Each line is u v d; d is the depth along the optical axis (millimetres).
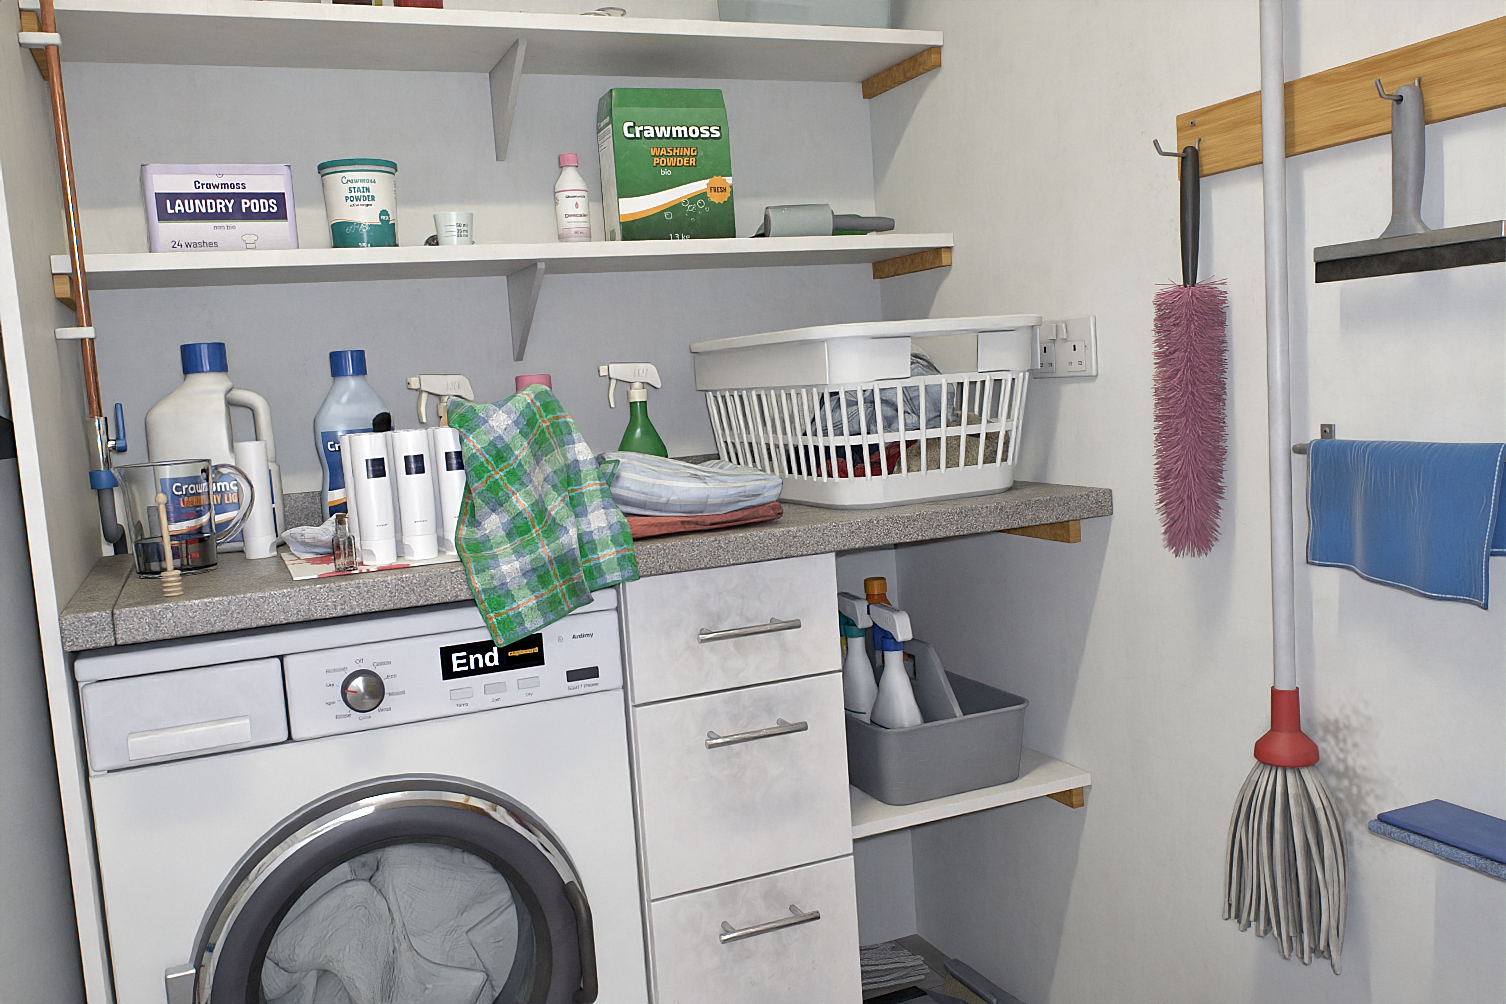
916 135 2165
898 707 1831
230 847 1415
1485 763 1295
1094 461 1818
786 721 1629
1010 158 1927
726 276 2217
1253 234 1504
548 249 1830
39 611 1291
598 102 2108
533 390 1516
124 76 1836
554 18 1811
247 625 1355
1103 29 1707
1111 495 1785
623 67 2059
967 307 2076
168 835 1390
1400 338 1335
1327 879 1420
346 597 1392
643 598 1563
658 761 1585
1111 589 1813
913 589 2335
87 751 1357
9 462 1499
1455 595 1241
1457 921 1344
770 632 1587
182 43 1754
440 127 2012
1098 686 1863
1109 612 1822
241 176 1703
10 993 1442
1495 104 1196
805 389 1749
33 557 1286
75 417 1691
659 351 2178
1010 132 1921
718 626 1604
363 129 1968
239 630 1447
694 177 1982
